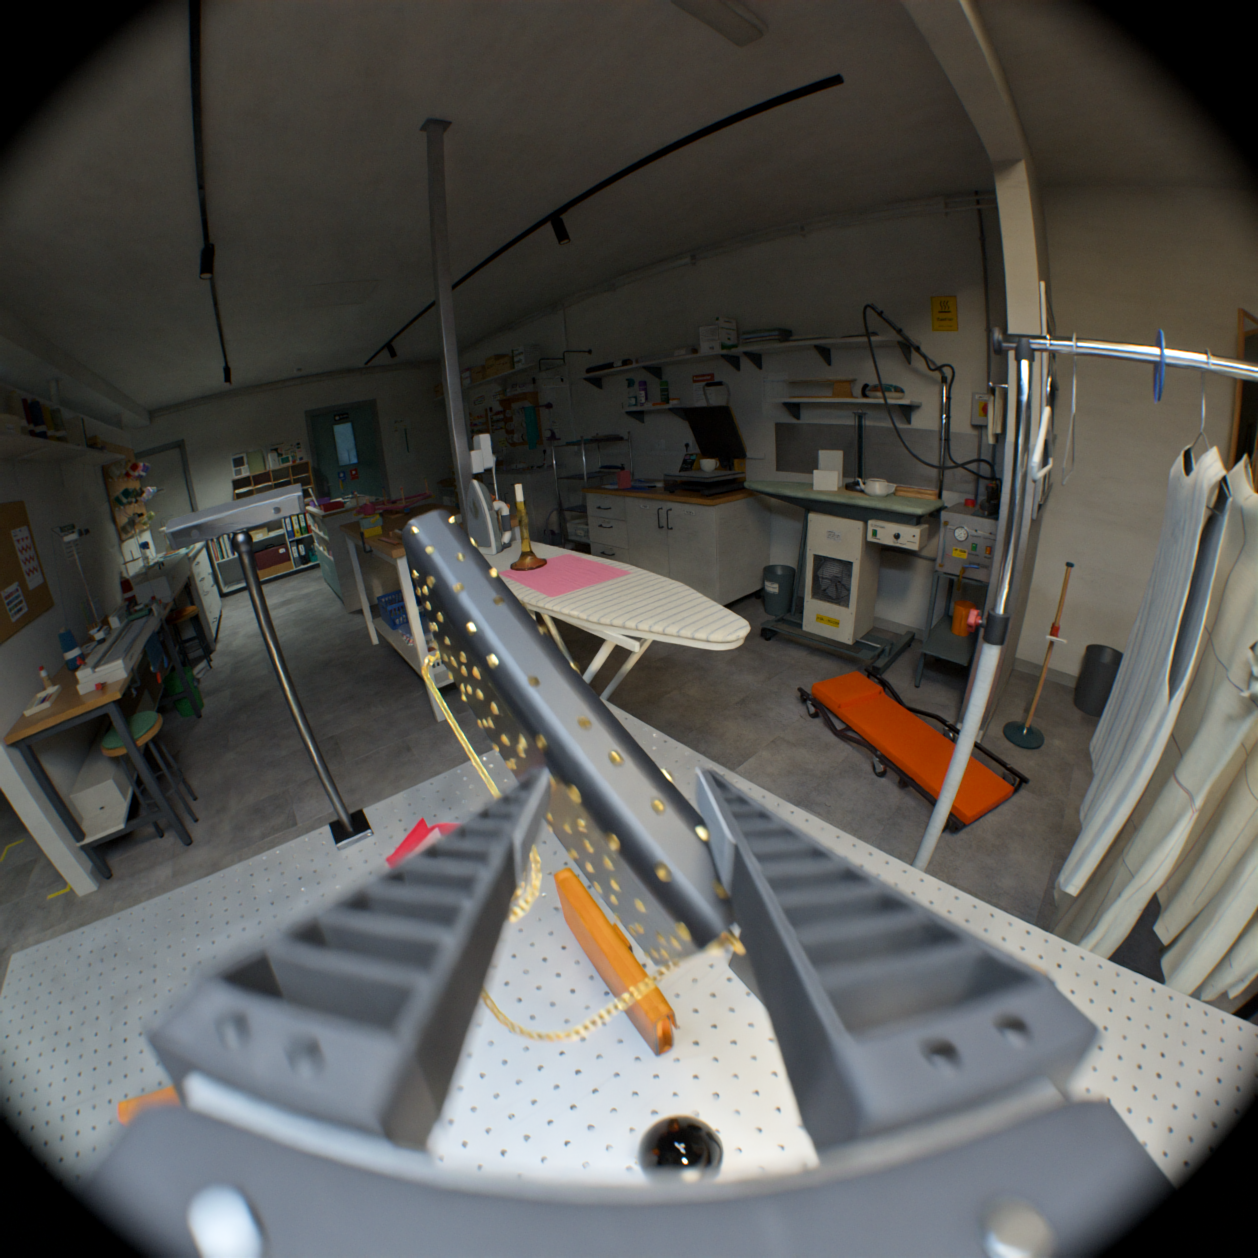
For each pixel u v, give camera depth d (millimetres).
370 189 1518
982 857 1270
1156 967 700
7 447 1030
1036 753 1650
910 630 2761
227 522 442
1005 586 623
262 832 1602
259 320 2745
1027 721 1727
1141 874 386
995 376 1894
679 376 3485
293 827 1643
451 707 2466
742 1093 311
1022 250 1041
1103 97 580
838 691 2122
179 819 1461
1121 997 269
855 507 2250
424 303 3526
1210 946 278
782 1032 61
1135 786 373
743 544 3183
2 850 1174
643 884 130
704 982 425
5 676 1002
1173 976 310
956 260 1776
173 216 1105
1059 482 1825
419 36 702
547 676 166
